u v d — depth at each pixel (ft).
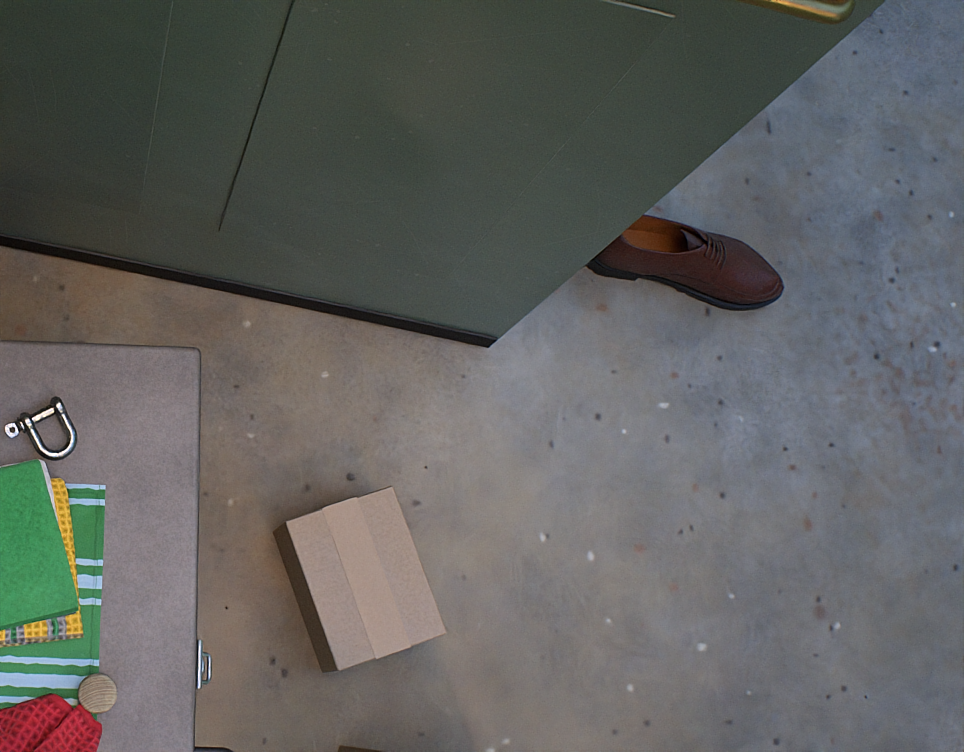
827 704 5.336
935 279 5.799
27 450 3.807
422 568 5.147
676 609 5.434
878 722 5.316
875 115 5.998
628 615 5.428
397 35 3.418
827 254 5.823
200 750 3.643
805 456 5.594
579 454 5.593
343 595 5.120
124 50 3.830
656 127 3.574
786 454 5.596
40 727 3.554
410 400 5.646
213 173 4.573
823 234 5.846
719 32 3.065
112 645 3.676
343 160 4.217
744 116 3.401
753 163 5.928
